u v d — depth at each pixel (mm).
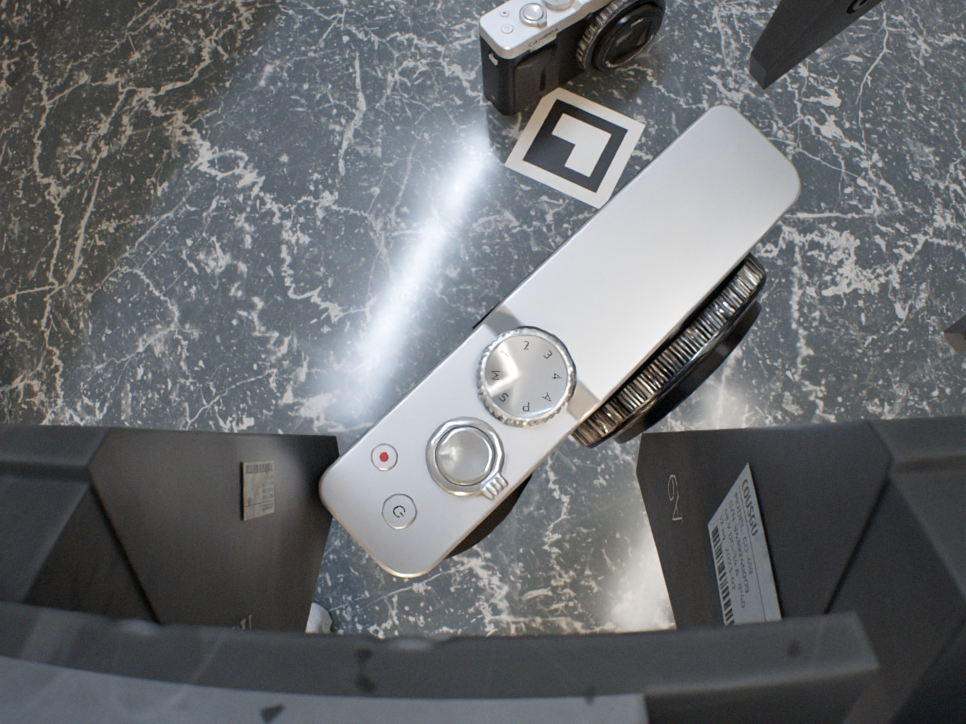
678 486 113
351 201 374
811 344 352
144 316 363
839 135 378
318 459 126
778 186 130
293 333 359
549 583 331
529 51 330
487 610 329
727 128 131
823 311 356
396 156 379
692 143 130
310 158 380
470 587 331
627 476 341
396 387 352
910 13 397
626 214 127
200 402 352
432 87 387
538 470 342
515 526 337
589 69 367
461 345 125
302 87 390
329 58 394
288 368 355
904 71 387
